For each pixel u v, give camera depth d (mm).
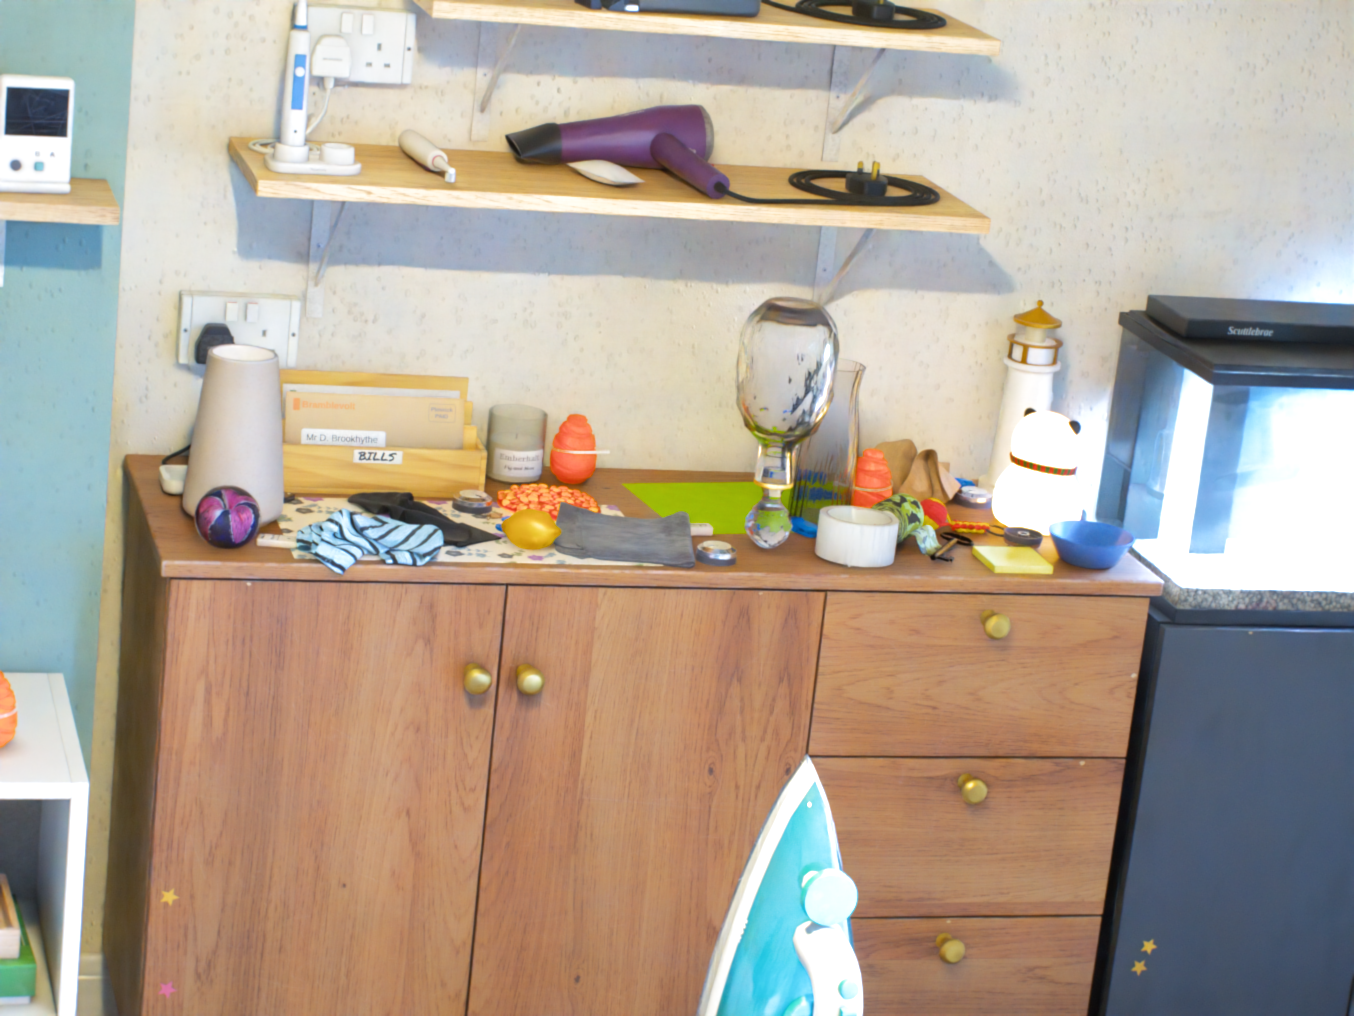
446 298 4120
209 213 4010
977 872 4060
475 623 3789
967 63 4208
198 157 3986
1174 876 4204
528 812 3877
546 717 3847
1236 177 4353
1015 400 4259
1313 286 4431
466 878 3882
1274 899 4254
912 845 4025
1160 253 4357
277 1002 3865
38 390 3713
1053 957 4125
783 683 3914
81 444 3745
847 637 3918
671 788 3917
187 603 3692
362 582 3740
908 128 4213
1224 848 4211
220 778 3764
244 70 3969
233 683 3734
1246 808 4202
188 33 3939
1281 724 4179
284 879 3821
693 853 3950
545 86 4072
